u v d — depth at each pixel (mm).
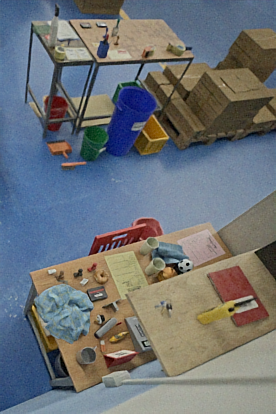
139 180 2915
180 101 3192
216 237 1753
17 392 1889
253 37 3228
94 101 3287
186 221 2788
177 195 2917
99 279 1460
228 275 933
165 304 856
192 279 916
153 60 2527
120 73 3671
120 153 2965
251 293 919
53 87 2433
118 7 4225
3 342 2009
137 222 2406
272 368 521
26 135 2909
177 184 2985
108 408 719
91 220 2594
